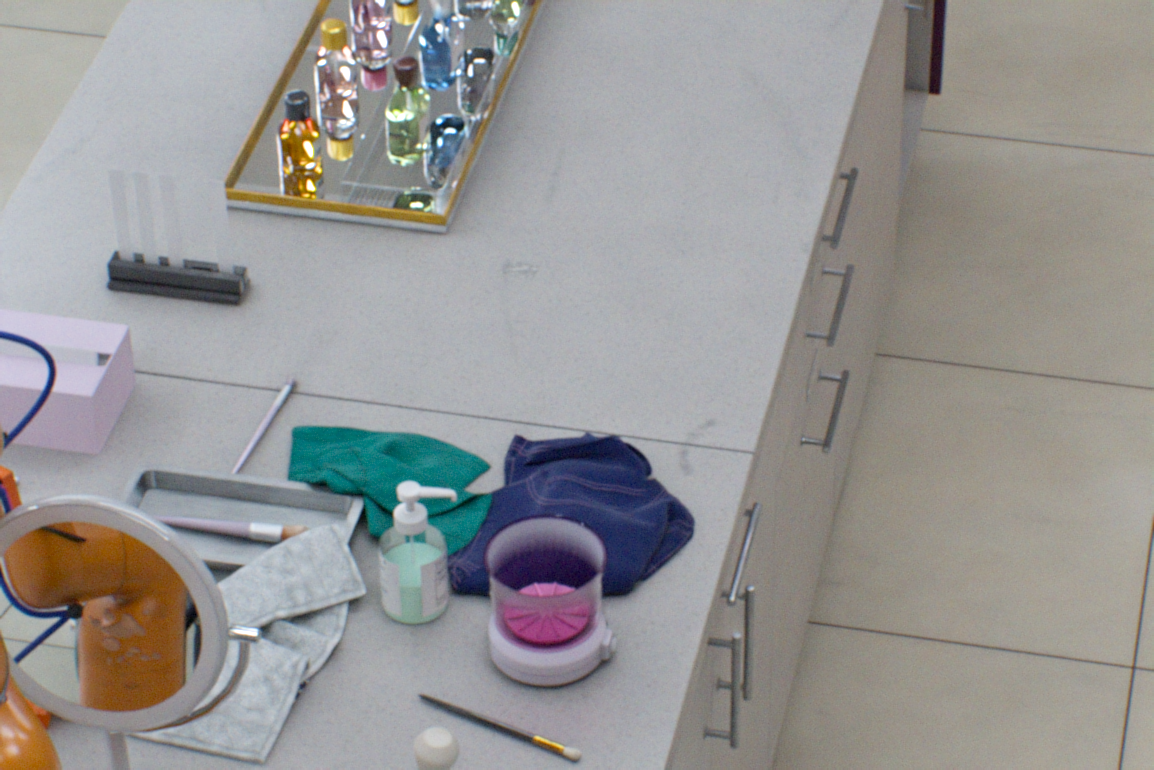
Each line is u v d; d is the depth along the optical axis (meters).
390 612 3.307
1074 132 5.595
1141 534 4.812
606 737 3.181
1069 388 5.071
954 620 4.676
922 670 4.600
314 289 3.729
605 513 3.378
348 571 3.327
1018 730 4.508
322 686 3.238
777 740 4.344
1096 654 4.621
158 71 4.070
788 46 4.099
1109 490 4.888
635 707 3.212
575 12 4.163
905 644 4.640
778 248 3.779
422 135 3.818
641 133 3.958
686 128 3.965
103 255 3.782
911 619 4.679
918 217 5.413
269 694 3.210
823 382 4.361
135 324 3.683
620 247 3.784
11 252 3.788
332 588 3.313
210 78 4.057
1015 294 5.253
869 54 4.089
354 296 3.718
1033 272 5.296
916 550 4.790
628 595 3.335
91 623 2.912
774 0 4.180
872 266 4.783
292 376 3.609
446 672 3.252
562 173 3.896
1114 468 4.926
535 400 3.574
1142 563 4.764
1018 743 4.489
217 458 3.505
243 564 3.342
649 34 4.123
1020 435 4.986
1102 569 4.755
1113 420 5.011
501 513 3.417
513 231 3.809
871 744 4.490
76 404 3.476
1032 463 4.936
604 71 4.060
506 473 3.466
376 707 3.215
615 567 3.325
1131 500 4.870
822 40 4.108
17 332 3.549
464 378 3.604
